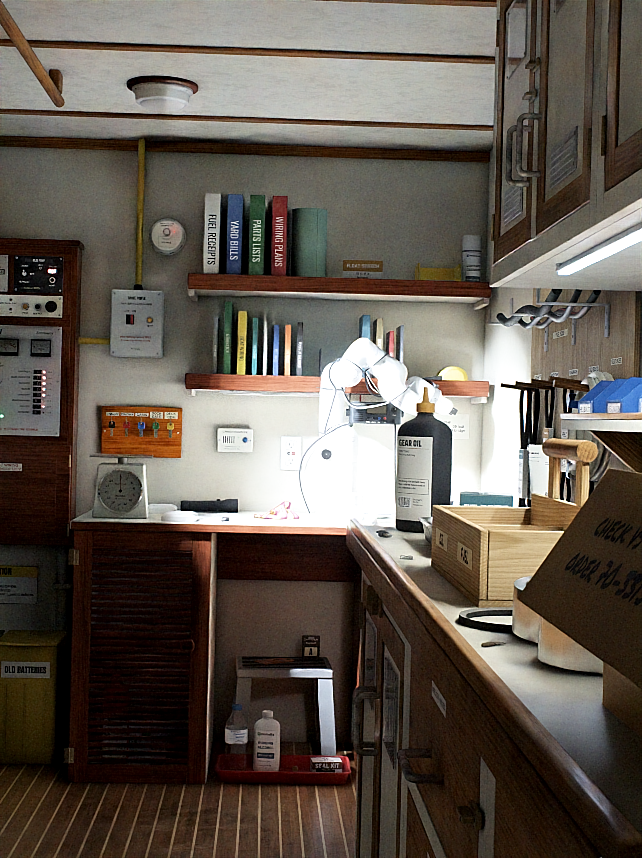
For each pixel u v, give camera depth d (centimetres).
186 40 319.2
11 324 426.5
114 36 317.4
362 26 304.2
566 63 189.2
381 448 442.2
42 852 324.5
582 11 180.2
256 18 300.2
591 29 173.2
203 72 348.6
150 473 439.2
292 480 441.1
